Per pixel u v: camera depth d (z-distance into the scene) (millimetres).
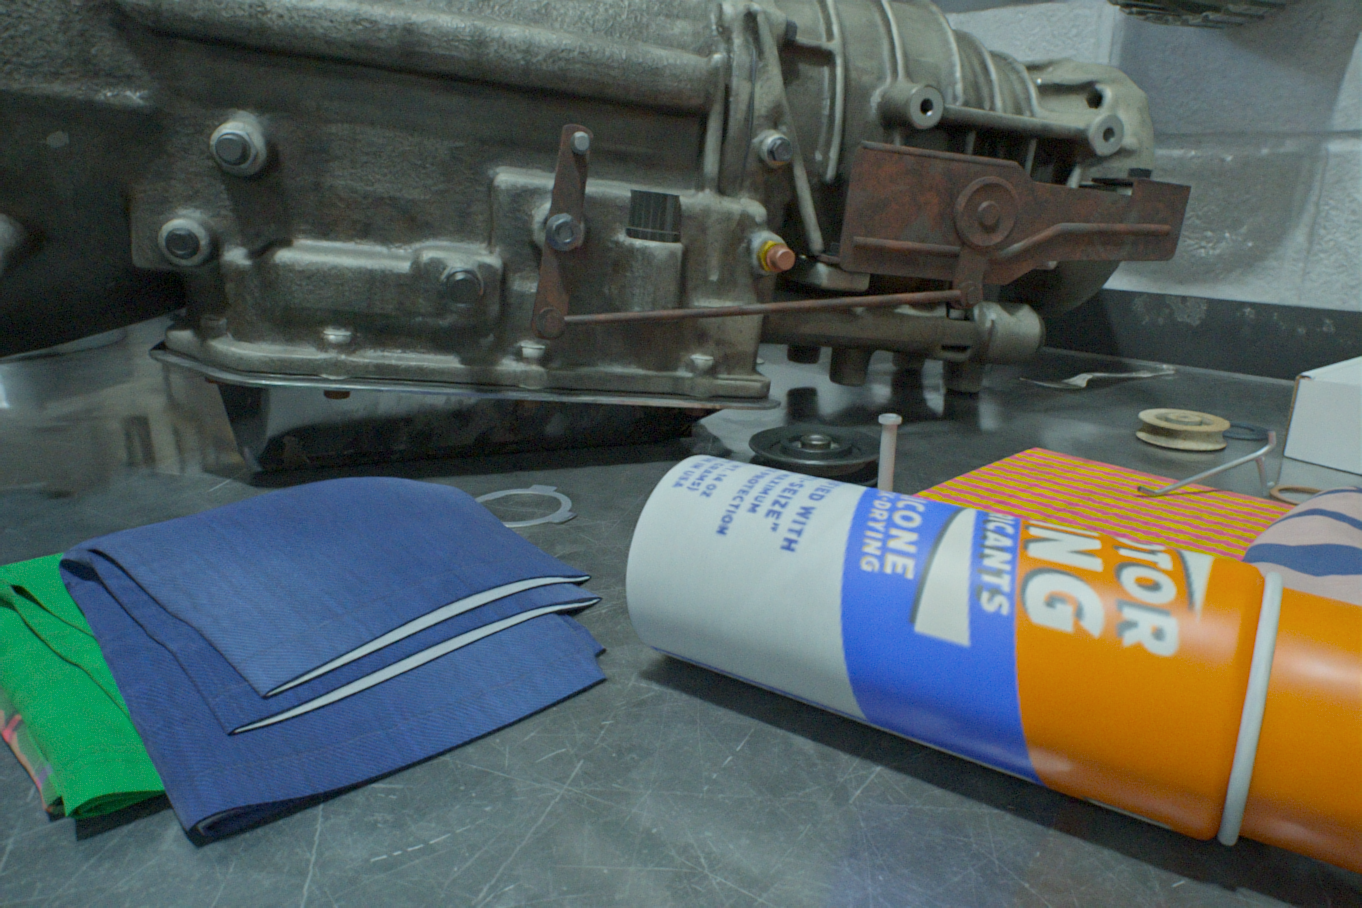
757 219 620
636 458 640
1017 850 276
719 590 323
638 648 386
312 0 517
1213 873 268
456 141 571
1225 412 779
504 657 363
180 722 300
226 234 551
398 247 579
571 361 603
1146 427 693
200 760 288
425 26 535
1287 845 255
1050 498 559
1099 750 262
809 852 274
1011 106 739
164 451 647
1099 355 999
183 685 315
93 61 497
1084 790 275
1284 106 853
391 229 576
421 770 309
